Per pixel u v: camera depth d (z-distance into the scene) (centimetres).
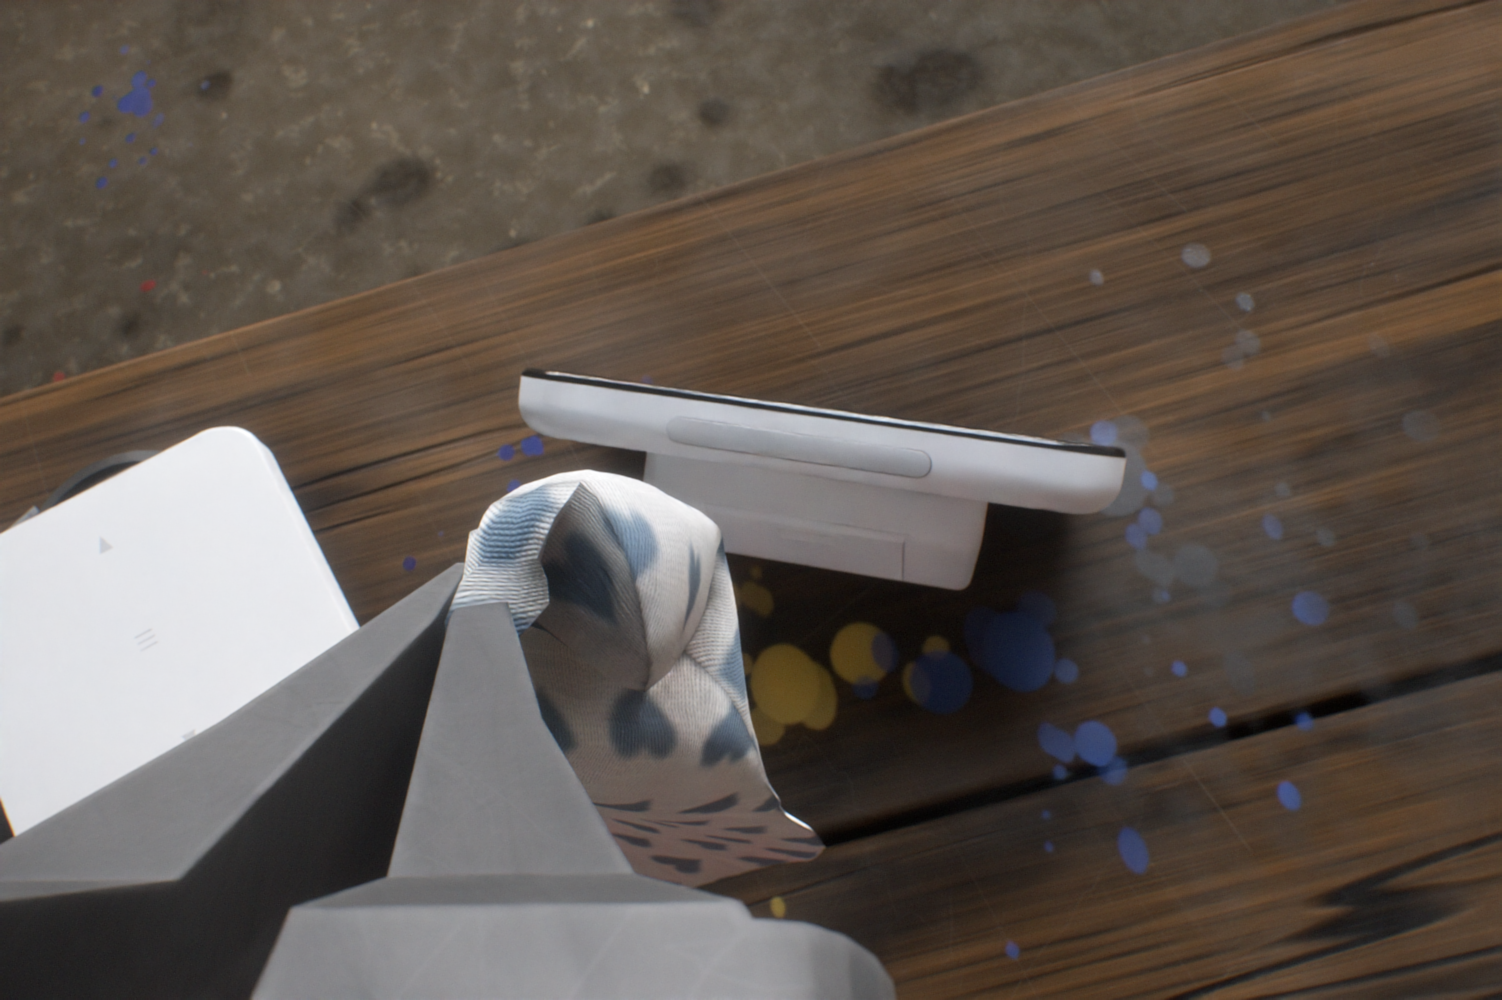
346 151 150.2
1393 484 31.1
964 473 24.0
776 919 29.5
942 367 34.2
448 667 10.0
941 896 29.2
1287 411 32.2
